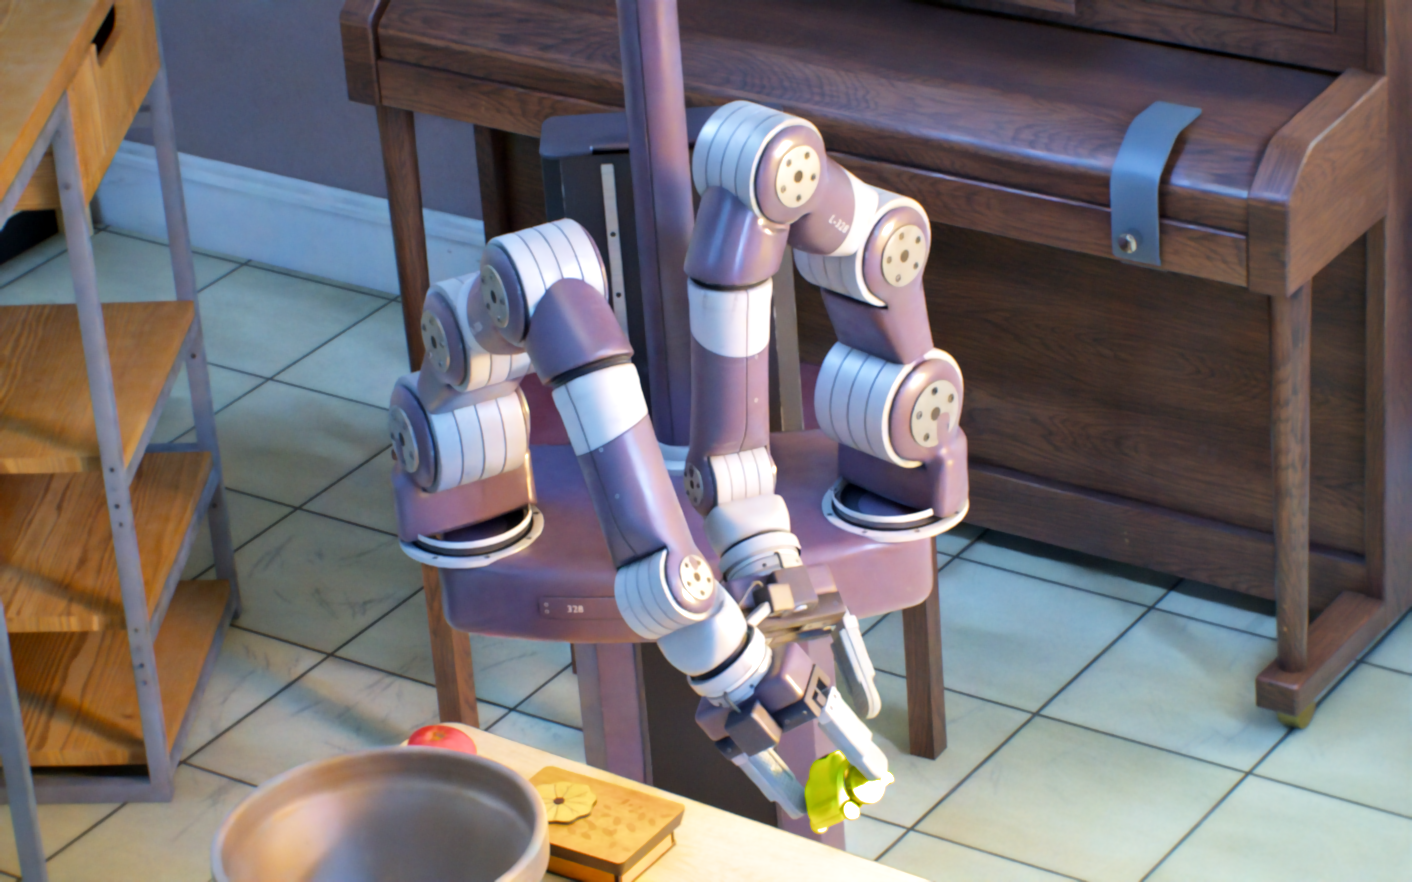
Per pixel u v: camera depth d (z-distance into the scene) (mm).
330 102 6450
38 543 5326
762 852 3688
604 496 3326
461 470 3650
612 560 3347
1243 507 5389
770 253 3447
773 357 3837
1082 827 5044
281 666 5521
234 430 6140
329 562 5764
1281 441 5004
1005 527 5605
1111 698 5302
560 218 3779
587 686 4008
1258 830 5011
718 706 3369
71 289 6616
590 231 3780
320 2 6372
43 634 5508
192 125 6646
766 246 3442
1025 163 5014
